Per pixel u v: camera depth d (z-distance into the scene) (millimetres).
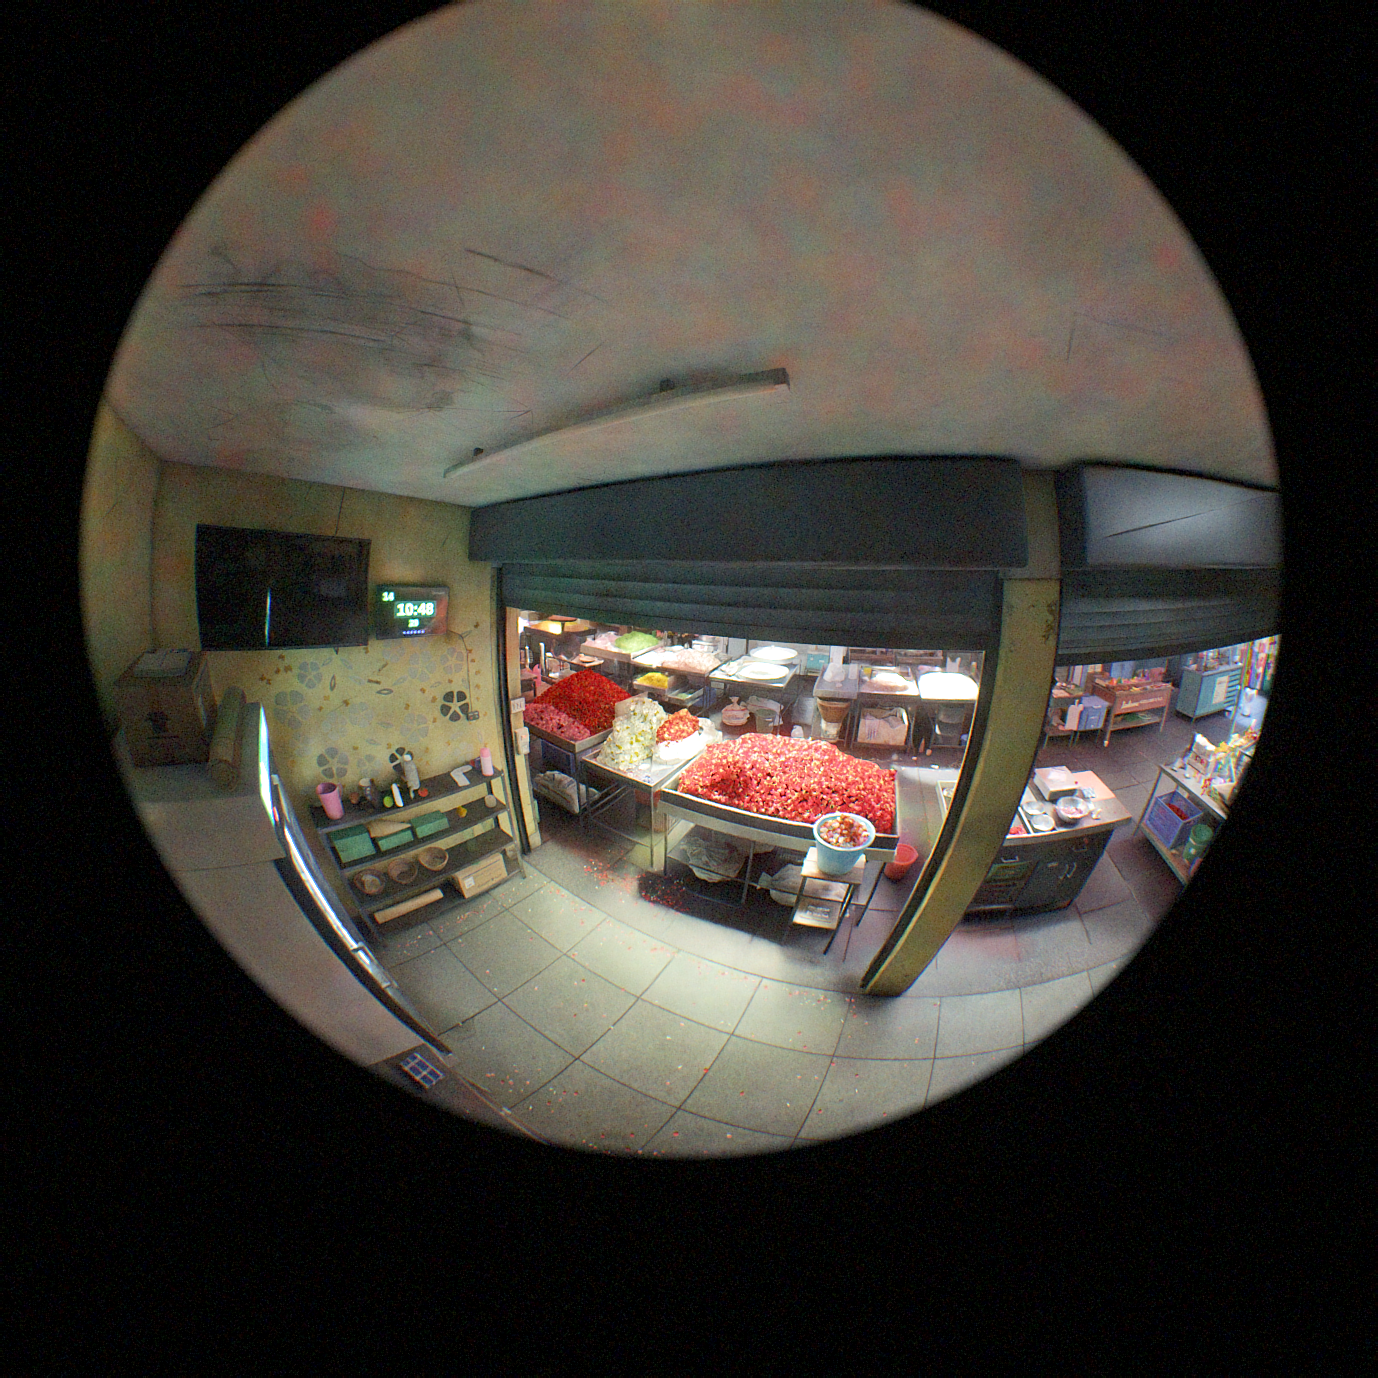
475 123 111
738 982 1046
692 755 2679
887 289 336
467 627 2004
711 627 1481
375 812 1102
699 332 496
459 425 814
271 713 838
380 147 88
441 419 760
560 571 1952
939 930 725
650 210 260
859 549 980
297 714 972
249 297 150
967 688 3648
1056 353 311
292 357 331
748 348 533
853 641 1201
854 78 72
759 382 556
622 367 606
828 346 497
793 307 414
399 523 1602
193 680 264
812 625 1293
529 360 557
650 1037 644
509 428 871
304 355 344
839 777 1803
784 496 1100
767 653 5800
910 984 693
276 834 283
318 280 212
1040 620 799
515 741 2251
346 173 93
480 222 238
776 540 1107
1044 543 805
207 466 569
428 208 192
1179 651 418
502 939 1186
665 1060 489
